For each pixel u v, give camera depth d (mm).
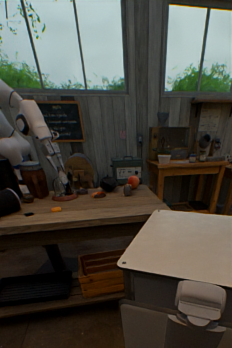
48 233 850
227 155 2536
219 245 534
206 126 2383
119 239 2449
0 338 1285
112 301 1552
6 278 1387
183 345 403
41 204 989
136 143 2338
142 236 587
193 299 364
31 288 1367
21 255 2160
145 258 485
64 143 2186
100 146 2278
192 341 384
